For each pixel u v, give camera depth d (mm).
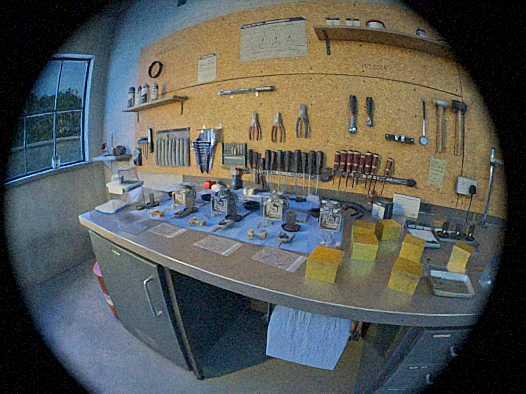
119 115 1838
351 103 996
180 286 835
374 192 1068
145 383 844
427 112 844
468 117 717
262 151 1304
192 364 903
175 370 992
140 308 888
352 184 1111
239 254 646
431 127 857
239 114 1300
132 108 1479
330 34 873
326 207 816
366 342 994
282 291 482
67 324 1071
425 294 403
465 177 817
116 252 830
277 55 1099
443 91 761
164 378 916
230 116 1328
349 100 1022
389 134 977
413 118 894
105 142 2042
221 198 954
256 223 877
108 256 888
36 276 1352
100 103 1911
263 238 737
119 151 1754
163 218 907
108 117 1932
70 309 1237
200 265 580
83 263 1940
